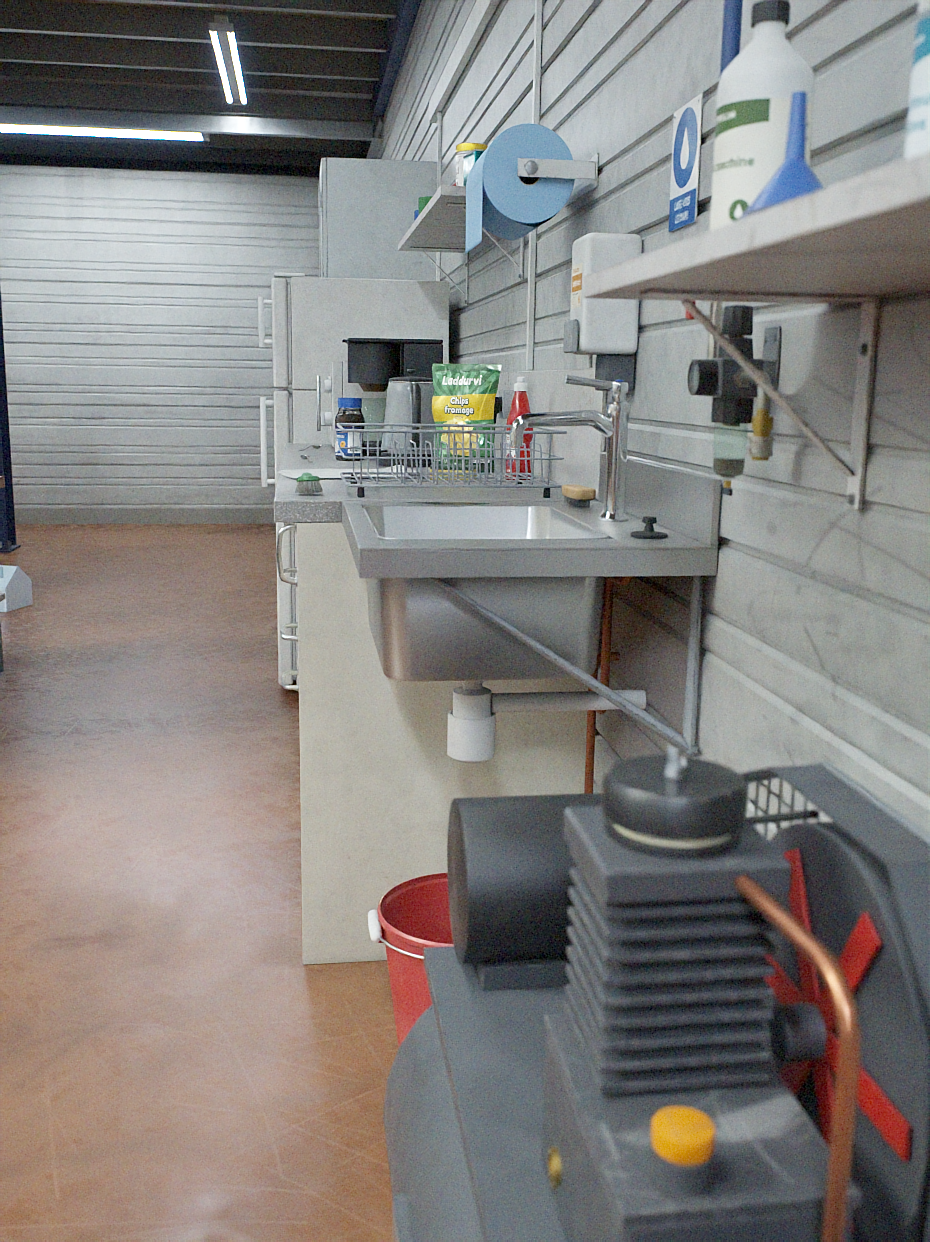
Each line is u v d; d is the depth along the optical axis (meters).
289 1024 2.047
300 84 7.209
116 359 8.803
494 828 1.166
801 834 0.875
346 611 2.128
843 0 1.206
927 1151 0.703
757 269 0.894
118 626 5.305
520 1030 1.110
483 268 3.522
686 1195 0.700
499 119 3.195
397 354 3.281
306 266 8.857
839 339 1.209
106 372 8.808
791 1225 0.705
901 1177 0.739
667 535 1.667
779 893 0.777
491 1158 0.926
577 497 2.011
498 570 1.527
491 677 1.649
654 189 1.825
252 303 8.856
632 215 1.946
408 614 1.609
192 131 7.207
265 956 2.287
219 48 5.924
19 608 5.682
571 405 2.355
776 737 1.384
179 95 7.145
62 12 5.877
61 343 8.734
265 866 2.710
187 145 8.404
